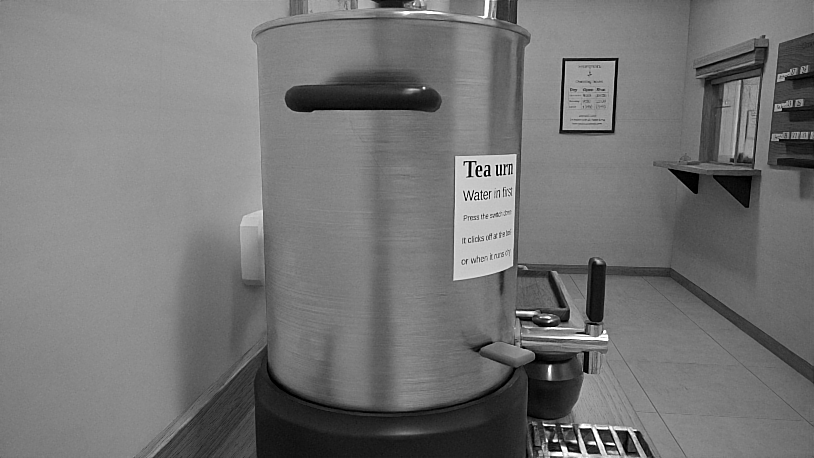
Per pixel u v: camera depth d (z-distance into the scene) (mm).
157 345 508
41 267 371
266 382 459
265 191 445
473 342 422
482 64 394
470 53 387
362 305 399
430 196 390
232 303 663
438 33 376
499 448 438
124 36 451
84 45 406
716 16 4132
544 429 609
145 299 488
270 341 463
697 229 4400
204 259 592
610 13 4734
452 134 389
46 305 376
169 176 522
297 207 409
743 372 2975
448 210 396
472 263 411
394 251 392
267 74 419
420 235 393
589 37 4780
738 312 3683
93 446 425
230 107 646
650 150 4857
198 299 581
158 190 504
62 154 387
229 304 655
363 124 381
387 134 380
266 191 442
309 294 413
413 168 385
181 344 550
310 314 415
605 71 4794
